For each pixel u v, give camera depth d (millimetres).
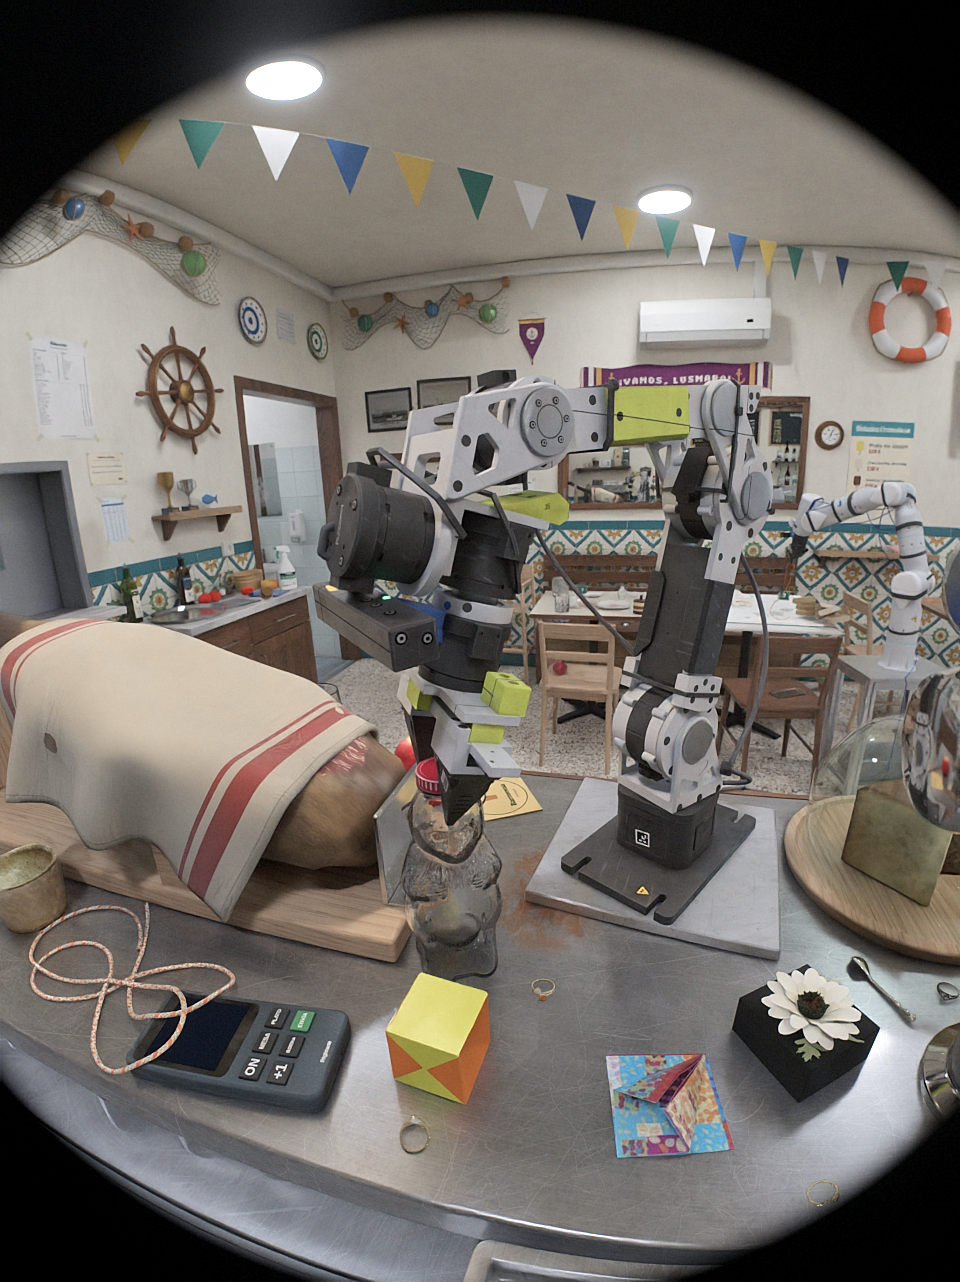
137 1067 355
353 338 4117
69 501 2212
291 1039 383
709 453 473
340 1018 404
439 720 374
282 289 3505
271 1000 438
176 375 2731
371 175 2415
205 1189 426
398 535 323
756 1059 374
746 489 466
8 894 467
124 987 442
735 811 643
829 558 3777
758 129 1959
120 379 2401
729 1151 312
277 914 499
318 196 2577
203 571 3054
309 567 4800
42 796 499
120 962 468
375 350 4107
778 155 2155
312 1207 423
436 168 2389
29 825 626
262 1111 347
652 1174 304
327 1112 349
